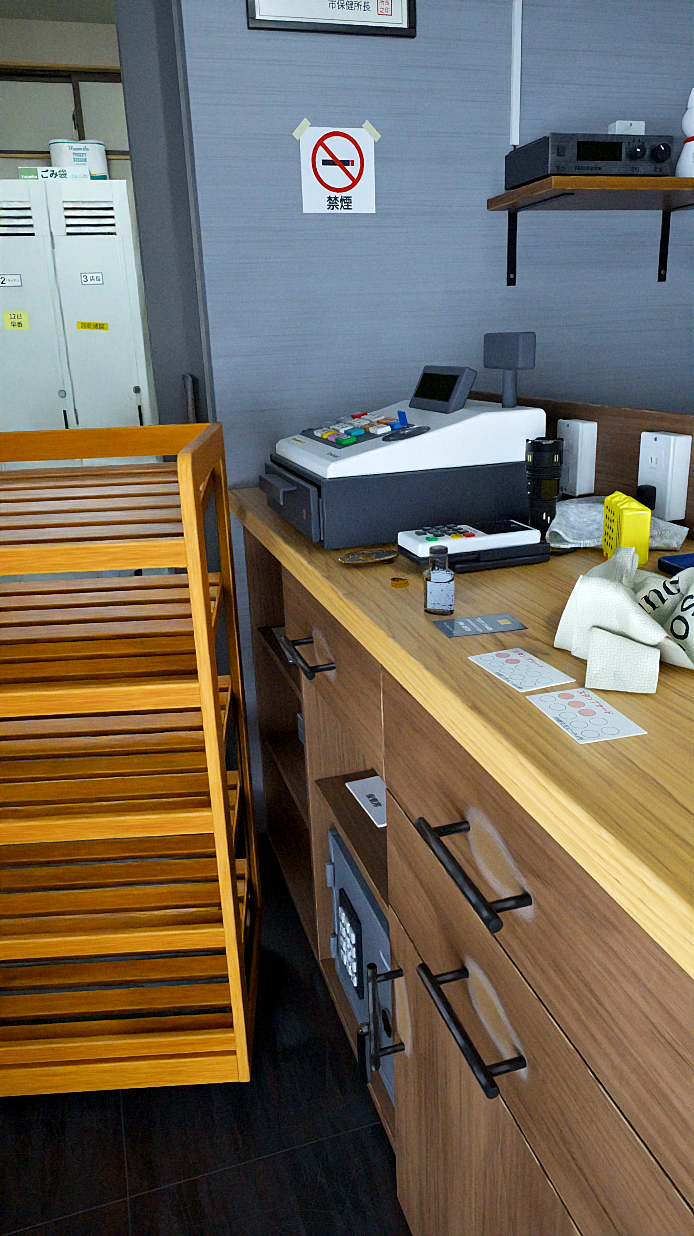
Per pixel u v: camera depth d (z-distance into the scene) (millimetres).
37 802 1292
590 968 576
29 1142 1358
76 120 3641
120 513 1245
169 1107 1409
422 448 1211
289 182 1664
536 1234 725
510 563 1093
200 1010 1611
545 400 1526
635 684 711
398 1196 1174
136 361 3453
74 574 3627
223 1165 1306
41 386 3377
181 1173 1296
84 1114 1403
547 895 623
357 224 1724
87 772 1345
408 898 951
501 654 807
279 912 1877
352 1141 1336
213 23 1549
